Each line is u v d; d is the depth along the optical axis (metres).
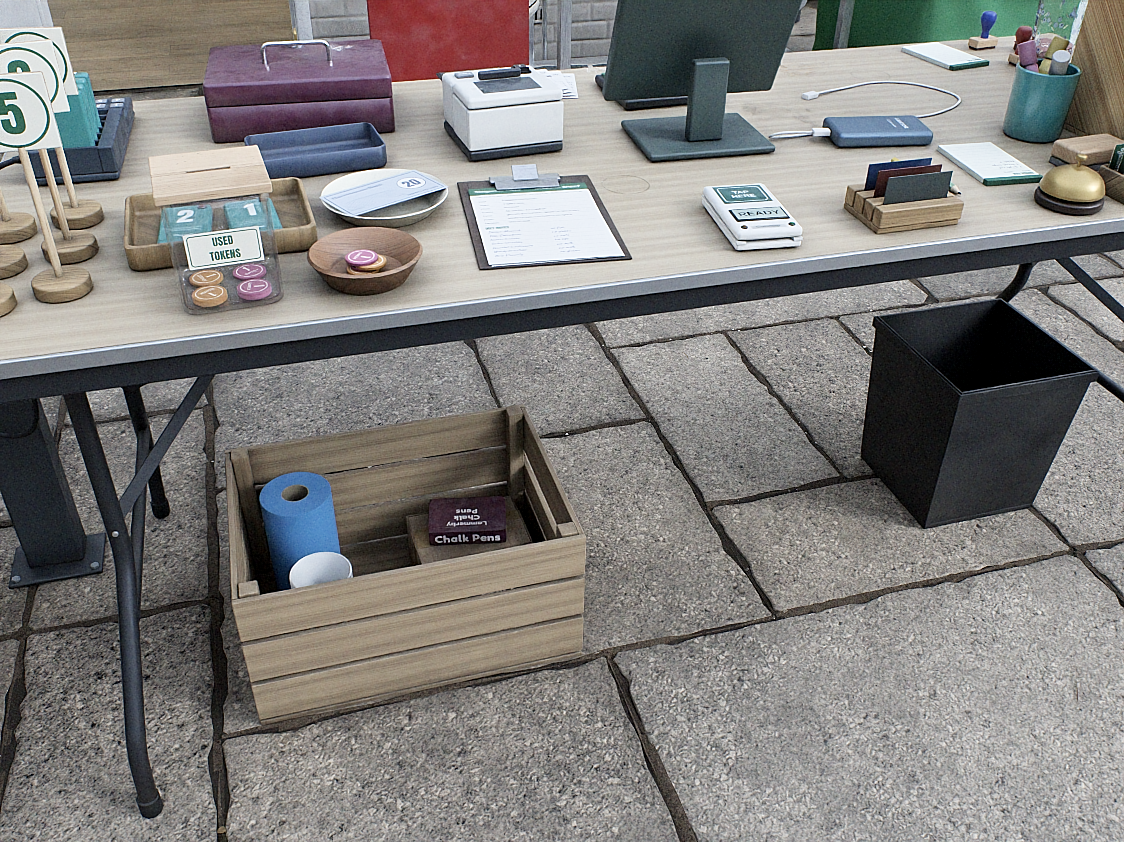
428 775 1.468
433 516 1.730
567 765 1.485
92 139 1.277
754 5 1.339
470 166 1.360
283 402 2.233
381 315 1.037
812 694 1.597
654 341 2.474
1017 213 1.259
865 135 1.422
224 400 2.236
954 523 1.934
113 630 1.687
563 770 1.478
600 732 1.533
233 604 1.385
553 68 3.343
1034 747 1.522
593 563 1.832
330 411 2.208
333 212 1.234
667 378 2.333
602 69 1.721
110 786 1.447
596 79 1.642
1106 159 1.369
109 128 1.327
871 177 1.228
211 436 2.129
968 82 1.690
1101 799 1.451
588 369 2.360
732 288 1.154
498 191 1.280
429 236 1.183
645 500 1.977
